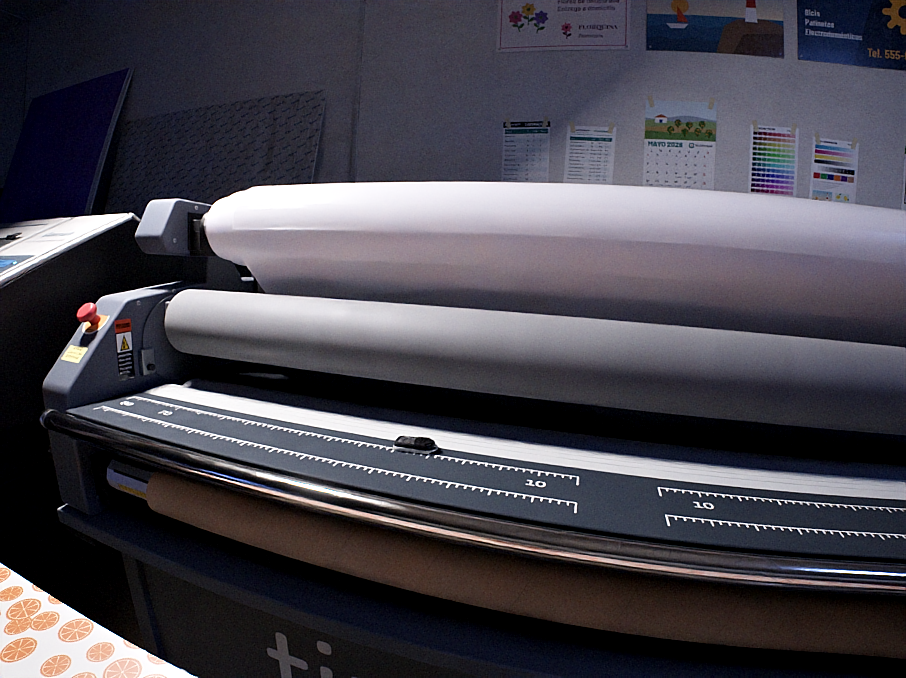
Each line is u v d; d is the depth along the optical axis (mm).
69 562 888
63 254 848
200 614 787
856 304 597
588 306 753
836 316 627
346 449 639
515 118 2020
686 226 624
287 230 799
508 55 1981
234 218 828
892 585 354
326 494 517
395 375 741
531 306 787
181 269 1172
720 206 621
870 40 1531
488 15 1973
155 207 893
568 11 1871
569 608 512
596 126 1931
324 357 760
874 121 1589
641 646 551
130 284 1023
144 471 714
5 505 752
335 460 602
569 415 831
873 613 423
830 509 486
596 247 664
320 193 796
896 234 544
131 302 811
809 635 436
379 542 587
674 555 418
